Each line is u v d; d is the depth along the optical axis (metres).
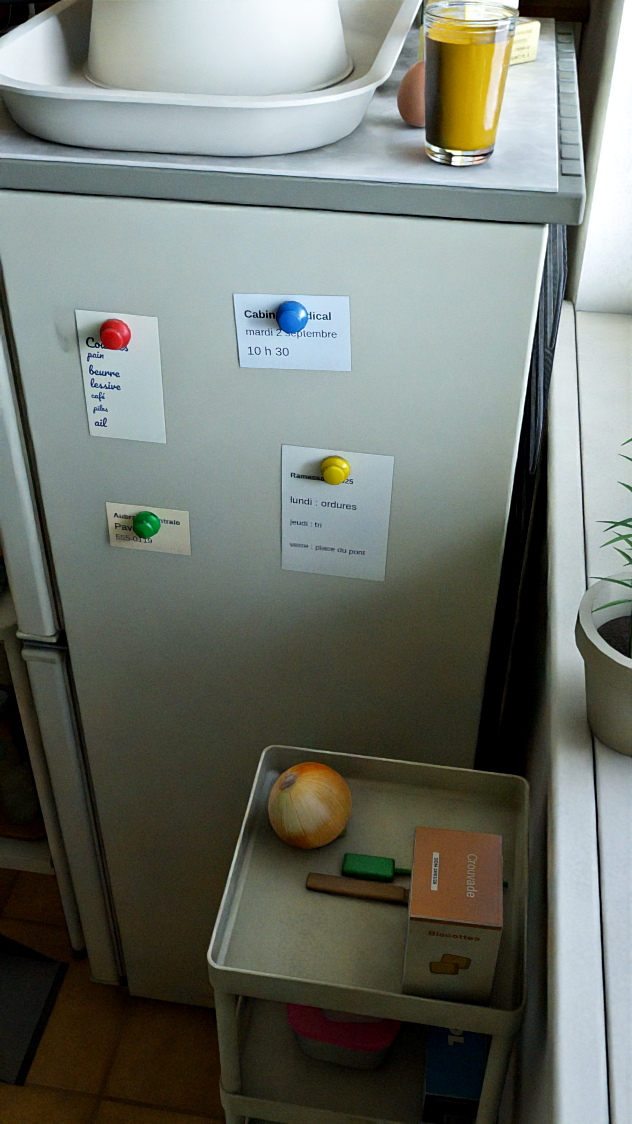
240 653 1.207
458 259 0.898
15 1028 1.678
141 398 1.028
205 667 1.229
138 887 1.507
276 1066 1.088
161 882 1.491
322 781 1.007
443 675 1.178
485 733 1.533
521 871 1.012
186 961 1.599
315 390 0.994
